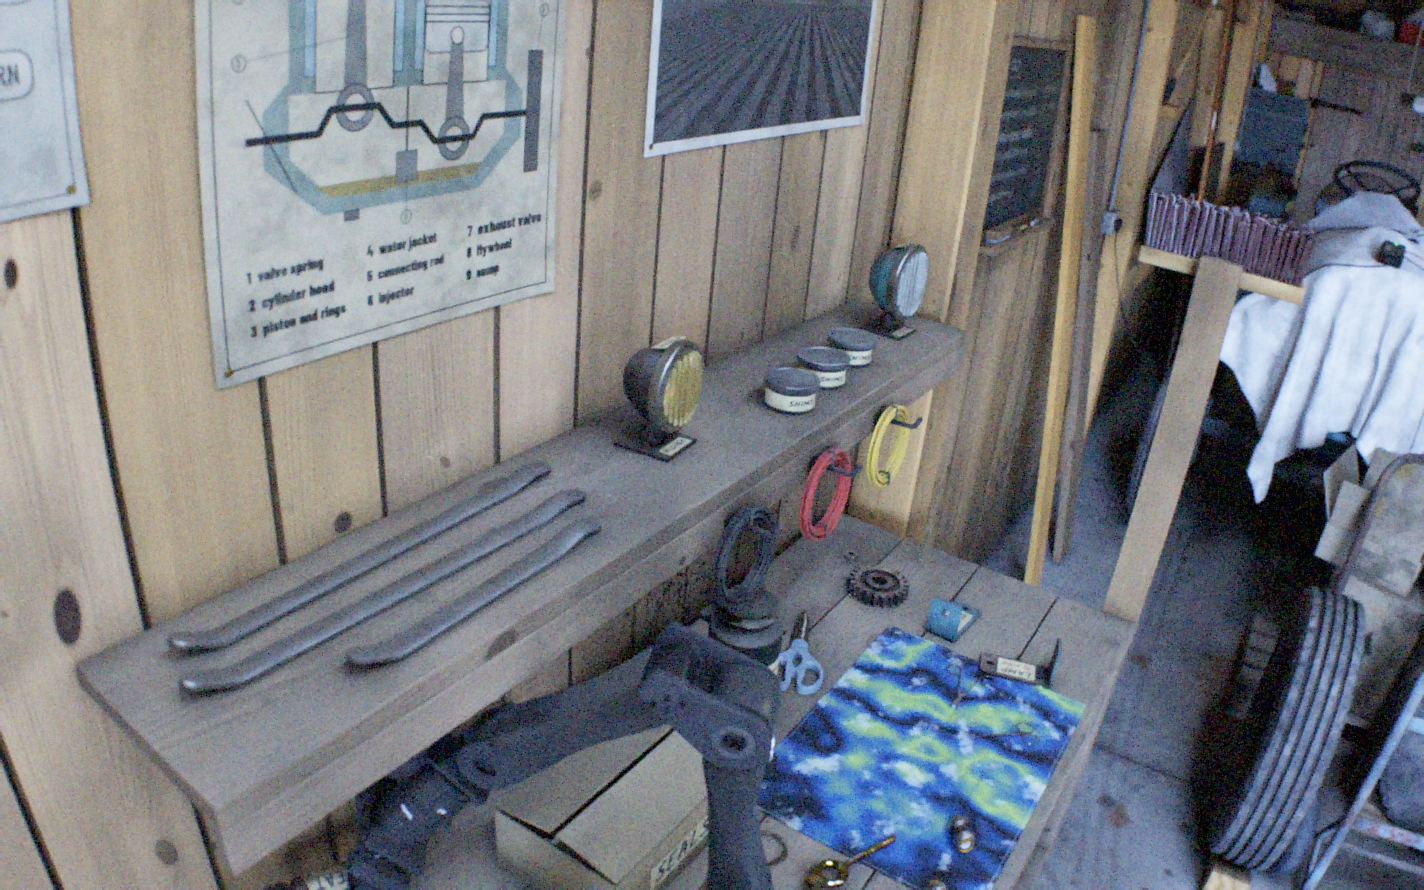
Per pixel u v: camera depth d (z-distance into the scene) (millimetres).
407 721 768
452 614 840
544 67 987
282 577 872
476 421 1073
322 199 811
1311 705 1900
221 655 761
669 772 1144
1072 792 1832
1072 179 2736
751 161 1386
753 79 1318
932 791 1299
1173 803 2430
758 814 1242
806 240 1601
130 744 788
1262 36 6298
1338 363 2943
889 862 1178
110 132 634
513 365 1095
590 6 1016
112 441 709
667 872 1100
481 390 1065
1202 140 5128
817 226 1618
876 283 1603
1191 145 5190
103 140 631
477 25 892
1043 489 3079
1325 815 2381
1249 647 2901
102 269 662
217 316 758
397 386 959
